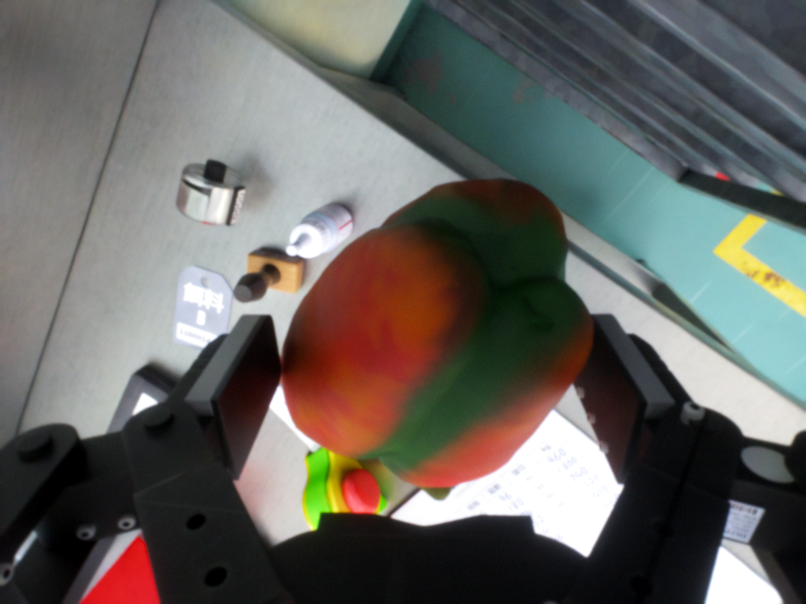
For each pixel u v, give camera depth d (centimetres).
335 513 7.1
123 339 45.7
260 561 5.7
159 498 6.6
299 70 34.4
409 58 110.1
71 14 28.9
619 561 5.6
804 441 7.9
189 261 41.5
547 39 71.4
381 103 91.7
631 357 10.3
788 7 29.9
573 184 113.5
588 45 58.0
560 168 112.8
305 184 37.2
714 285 116.0
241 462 10.6
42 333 46.0
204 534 6.1
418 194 36.0
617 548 5.8
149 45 35.6
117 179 39.9
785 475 7.9
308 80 34.5
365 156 35.7
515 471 42.6
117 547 56.9
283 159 36.9
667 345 36.7
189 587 5.5
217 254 40.7
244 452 10.7
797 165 45.1
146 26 34.8
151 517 6.3
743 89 44.3
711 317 118.8
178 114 37.1
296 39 62.2
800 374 119.9
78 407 49.9
